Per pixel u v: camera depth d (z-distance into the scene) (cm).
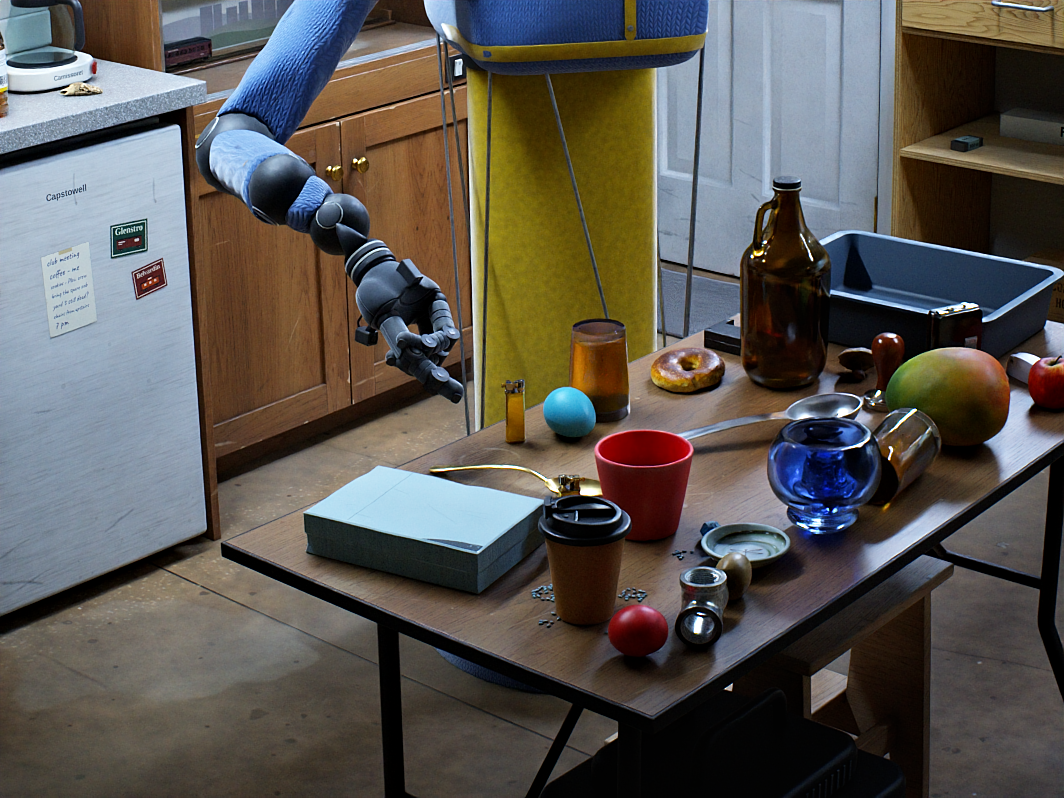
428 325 256.9
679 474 226.7
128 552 382.7
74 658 356.0
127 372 377.5
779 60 526.5
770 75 530.0
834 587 215.2
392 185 452.7
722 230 547.9
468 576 218.1
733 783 231.9
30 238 358.0
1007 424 255.4
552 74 351.5
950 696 331.1
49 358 364.1
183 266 384.3
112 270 372.2
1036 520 394.7
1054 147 472.3
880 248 306.6
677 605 213.2
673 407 266.9
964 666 340.6
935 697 331.2
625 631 200.2
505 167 354.6
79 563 374.4
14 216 355.0
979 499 234.4
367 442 449.6
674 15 327.7
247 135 292.9
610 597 210.0
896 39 471.7
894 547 223.6
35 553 366.7
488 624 211.0
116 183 370.4
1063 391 256.7
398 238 456.1
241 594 379.9
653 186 360.4
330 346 443.9
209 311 418.7
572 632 208.5
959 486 238.2
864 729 290.3
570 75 351.8
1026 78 500.0
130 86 379.1
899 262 304.6
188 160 386.2
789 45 523.3
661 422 262.2
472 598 216.9
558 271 358.9
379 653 235.0
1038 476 414.9
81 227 365.9
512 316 360.2
